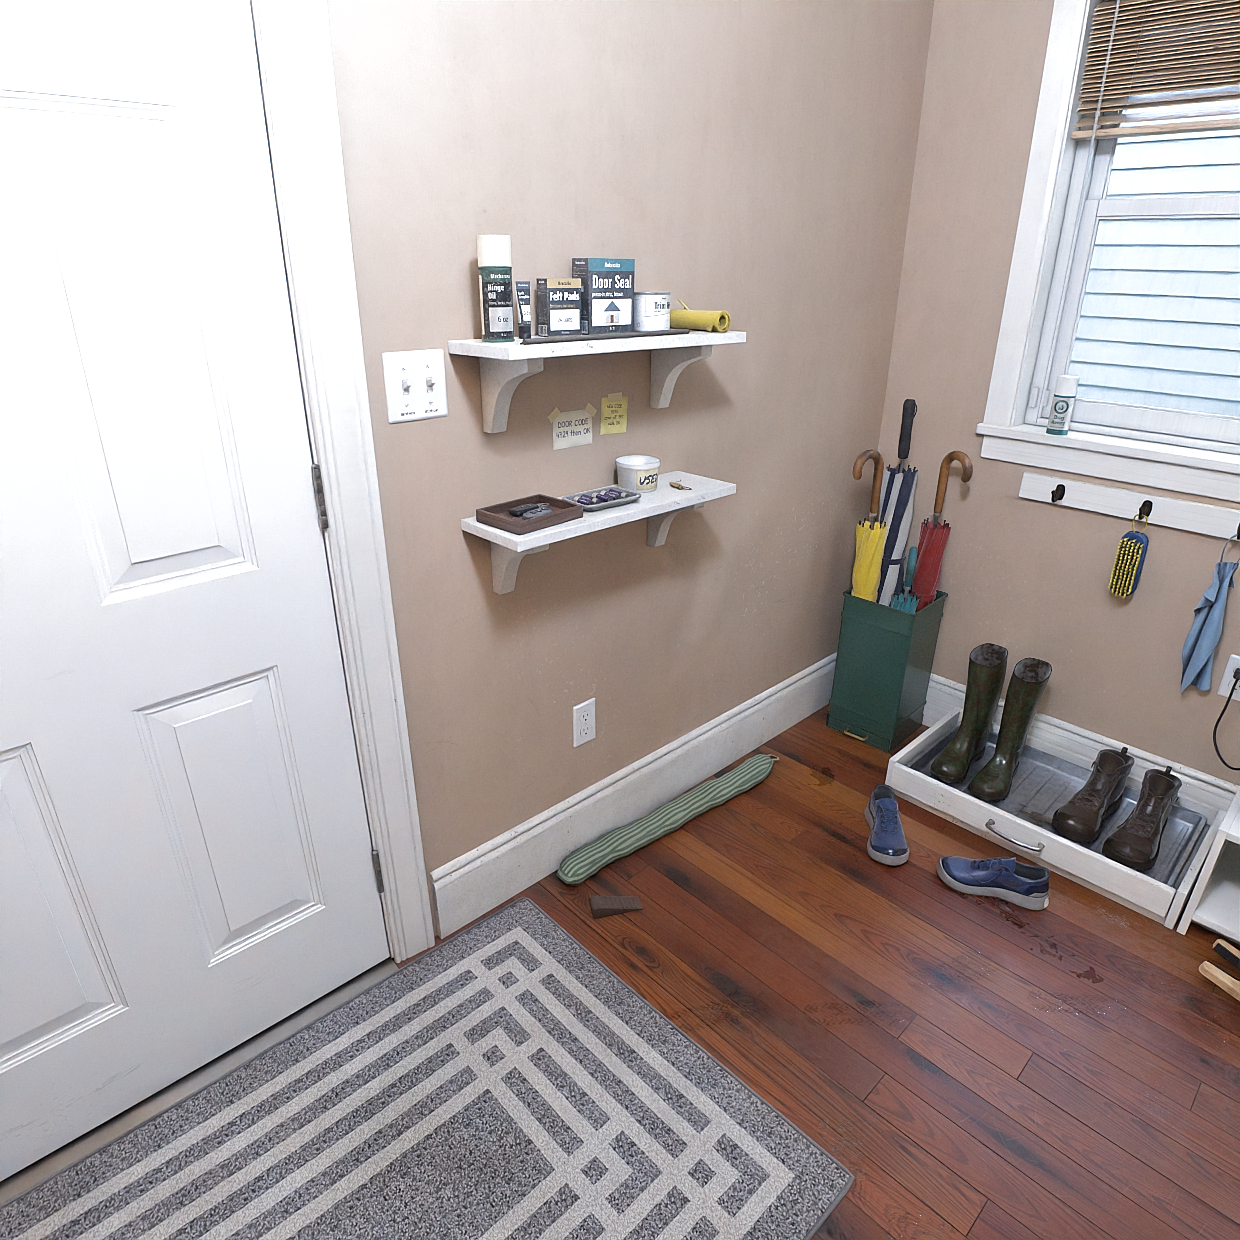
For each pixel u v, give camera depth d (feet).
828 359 6.969
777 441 6.807
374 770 4.856
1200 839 6.375
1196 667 6.216
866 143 6.418
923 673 8.016
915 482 7.645
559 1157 4.233
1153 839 6.129
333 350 3.891
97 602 3.538
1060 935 5.729
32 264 3.026
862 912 5.965
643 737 6.759
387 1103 4.507
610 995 5.229
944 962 5.513
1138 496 6.372
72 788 3.696
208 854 4.304
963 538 7.656
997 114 6.387
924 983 5.349
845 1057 4.828
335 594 4.362
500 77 4.095
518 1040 4.909
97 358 3.257
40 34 2.797
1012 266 6.590
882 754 7.965
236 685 4.150
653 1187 4.084
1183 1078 4.643
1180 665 6.530
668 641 6.593
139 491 3.526
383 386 4.186
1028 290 6.561
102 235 3.135
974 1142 4.318
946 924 5.844
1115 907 5.981
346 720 4.657
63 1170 4.091
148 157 3.170
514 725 5.641
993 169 6.533
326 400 3.960
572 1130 4.372
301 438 3.967
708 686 7.214
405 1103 4.508
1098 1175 4.129
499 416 4.619
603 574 5.805
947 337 7.228
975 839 6.744
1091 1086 4.615
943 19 6.468
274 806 4.496
